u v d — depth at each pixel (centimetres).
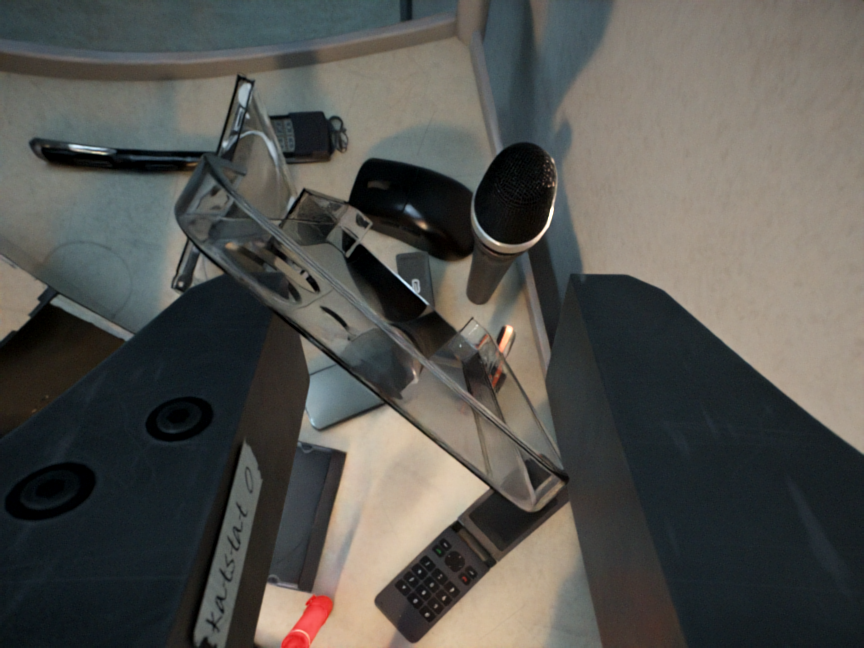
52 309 34.6
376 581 46.7
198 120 47.6
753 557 5.9
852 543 6.0
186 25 128.8
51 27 127.1
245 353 8.0
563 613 47.5
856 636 5.4
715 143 34.5
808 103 28.9
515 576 47.4
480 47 47.8
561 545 47.8
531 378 48.3
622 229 47.0
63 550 5.9
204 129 47.6
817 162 28.5
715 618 5.4
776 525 6.1
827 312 29.1
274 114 48.0
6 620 5.4
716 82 34.0
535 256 70.1
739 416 7.2
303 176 47.9
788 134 29.8
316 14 130.6
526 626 47.3
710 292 37.4
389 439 47.3
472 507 45.8
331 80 48.4
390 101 48.6
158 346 8.1
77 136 47.0
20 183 46.6
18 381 36.4
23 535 6.0
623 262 48.0
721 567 5.8
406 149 48.6
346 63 48.6
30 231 46.4
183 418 7.0
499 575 47.4
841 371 29.0
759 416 7.3
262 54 46.8
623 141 44.1
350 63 48.6
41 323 34.7
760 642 5.3
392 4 131.7
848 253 27.6
